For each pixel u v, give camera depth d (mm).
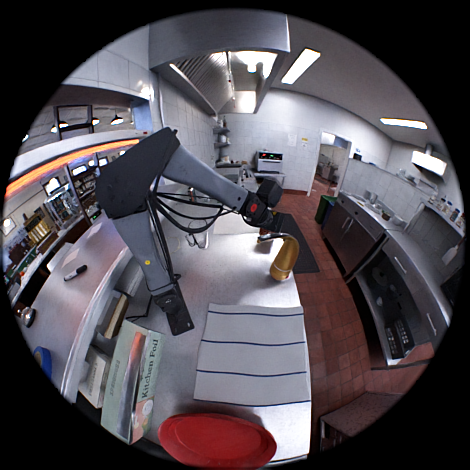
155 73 245
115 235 346
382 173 809
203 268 461
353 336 675
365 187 1207
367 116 1031
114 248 293
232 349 246
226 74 646
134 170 98
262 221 345
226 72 607
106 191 87
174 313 306
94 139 186
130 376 104
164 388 142
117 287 325
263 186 320
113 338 213
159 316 310
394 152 1289
